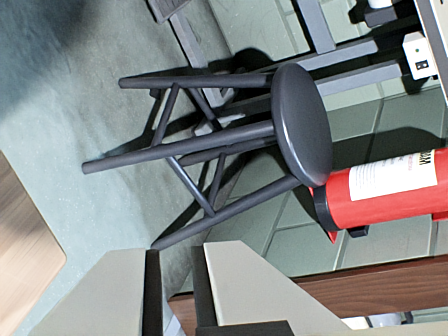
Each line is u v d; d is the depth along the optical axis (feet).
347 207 5.560
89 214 5.397
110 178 5.721
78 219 5.272
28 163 4.920
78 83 5.597
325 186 5.653
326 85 6.662
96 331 0.249
